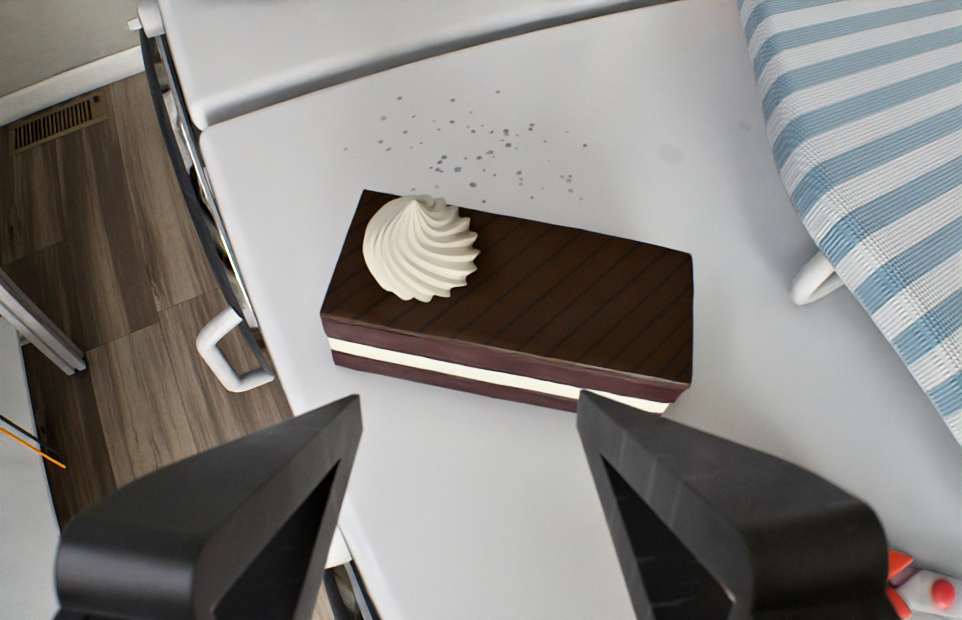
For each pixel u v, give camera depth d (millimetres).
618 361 198
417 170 283
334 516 123
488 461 221
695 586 103
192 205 580
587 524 212
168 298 1319
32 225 1384
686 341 203
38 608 787
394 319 199
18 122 1548
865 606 66
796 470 86
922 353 172
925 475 228
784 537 69
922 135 211
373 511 209
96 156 1501
